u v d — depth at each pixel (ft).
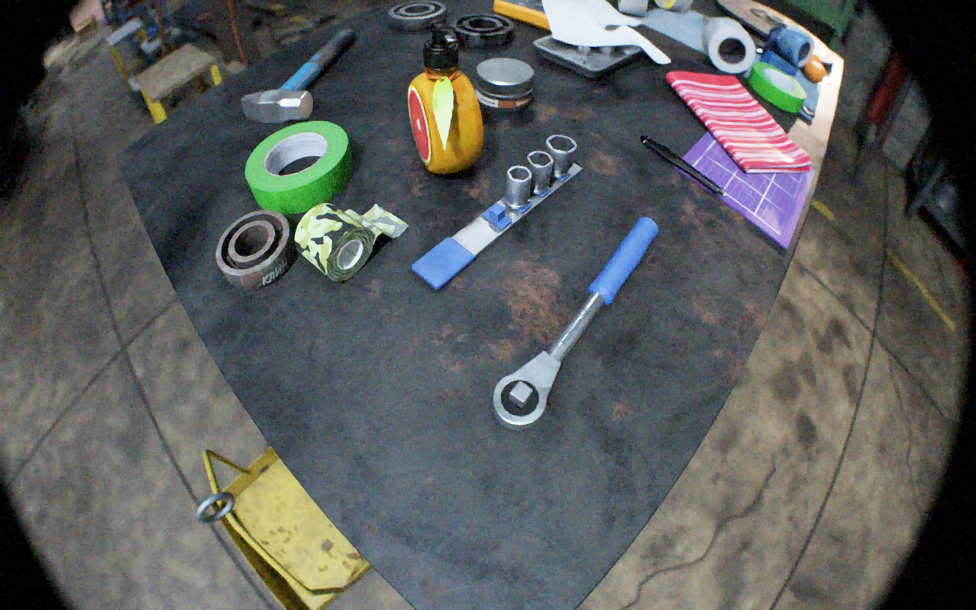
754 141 1.754
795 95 1.966
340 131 1.579
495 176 1.600
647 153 1.703
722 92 1.983
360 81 1.996
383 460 1.079
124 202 5.687
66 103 8.836
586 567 0.935
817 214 5.545
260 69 2.171
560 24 2.164
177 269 1.396
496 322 1.286
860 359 4.208
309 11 9.381
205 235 1.477
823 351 4.289
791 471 3.581
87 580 2.769
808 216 5.500
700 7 2.979
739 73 2.248
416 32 2.310
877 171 6.530
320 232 1.234
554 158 1.478
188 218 1.530
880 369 4.114
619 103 1.901
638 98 1.939
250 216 1.396
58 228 5.524
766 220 1.521
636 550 3.335
